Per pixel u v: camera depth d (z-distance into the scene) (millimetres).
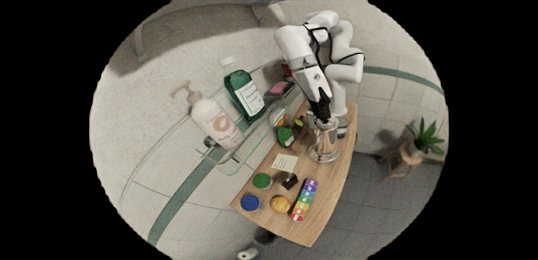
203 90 291
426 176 501
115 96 110
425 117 426
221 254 414
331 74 465
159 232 163
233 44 314
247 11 288
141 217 134
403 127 632
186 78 243
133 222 90
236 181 457
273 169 522
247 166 498
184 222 261
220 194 394
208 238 343
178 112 250
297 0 335
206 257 303
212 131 229
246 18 303
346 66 410
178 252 172
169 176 238
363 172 978
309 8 368
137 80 146
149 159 195
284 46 239
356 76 393
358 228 584
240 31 312
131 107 152
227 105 358
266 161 566
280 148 602
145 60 142
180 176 265
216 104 216
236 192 469
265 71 461
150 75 168
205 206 342
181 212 259
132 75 131
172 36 163
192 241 268
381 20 196
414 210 324
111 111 109
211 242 356
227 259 468
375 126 808
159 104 207
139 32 62
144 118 184
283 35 217
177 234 222
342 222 698
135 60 120
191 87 261
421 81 306
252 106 308
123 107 135
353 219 677
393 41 273
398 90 485
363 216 656
